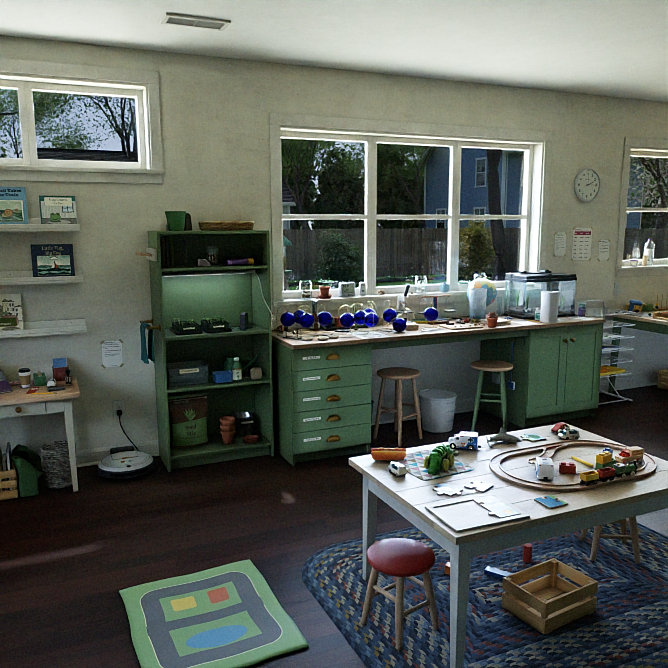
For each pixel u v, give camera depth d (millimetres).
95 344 4181
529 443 2986
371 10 3316
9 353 3985
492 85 5092
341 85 4590
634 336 6140
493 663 2321
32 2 3176
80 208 4024
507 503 2327
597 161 5637
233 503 3671
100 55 3940
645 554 3081
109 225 4107
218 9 3290
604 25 3584
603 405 5614
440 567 2968
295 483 3951
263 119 4402
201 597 2736
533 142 5332
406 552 2496
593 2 3210
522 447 2933
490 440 2972
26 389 3806
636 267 5974
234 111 4315
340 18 3443
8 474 3714
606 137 5637
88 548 3167
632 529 2980
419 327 4738
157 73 4071
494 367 4793
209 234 4361
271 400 4347
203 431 4345
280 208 4529
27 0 3147
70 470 3901
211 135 4278
